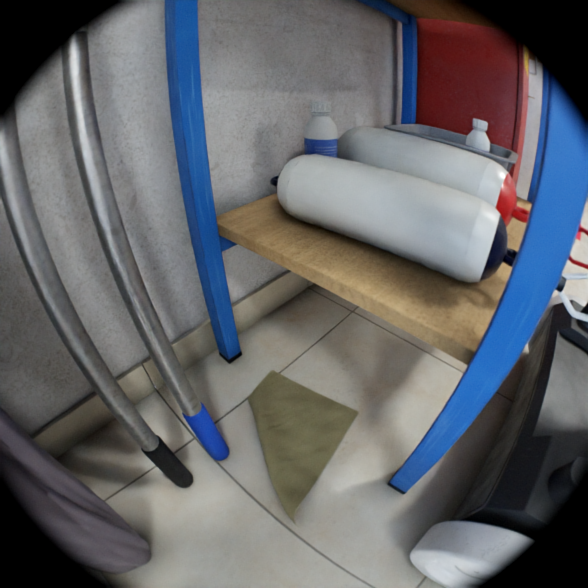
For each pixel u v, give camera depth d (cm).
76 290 37.1
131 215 39.6
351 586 27.4
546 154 10.7
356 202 34.0
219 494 40.2
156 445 34.0
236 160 49.0
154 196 41.1
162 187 41.5
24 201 16.2
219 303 52.5
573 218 11.0
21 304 30.3
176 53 26.7
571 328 35.4
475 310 28.8
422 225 29.9
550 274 13.6
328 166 36.6
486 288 31.7
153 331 30.9
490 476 27.3
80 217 33.5
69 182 30.0
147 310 29.8
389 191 31.8
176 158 40.8
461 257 28.3
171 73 29.3
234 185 51.3
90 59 22.7
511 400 49.4
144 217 41.5
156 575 27.3
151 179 39.5
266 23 37.1
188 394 36.6
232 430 49.8
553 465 19.8
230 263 58.9
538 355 40.1
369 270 34.8
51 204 29.3
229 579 28.6
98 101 27.3
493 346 19.0
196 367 60.9
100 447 44.5
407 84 68.0
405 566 28.8
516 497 19.4
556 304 44.4
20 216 16.2
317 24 43.7
